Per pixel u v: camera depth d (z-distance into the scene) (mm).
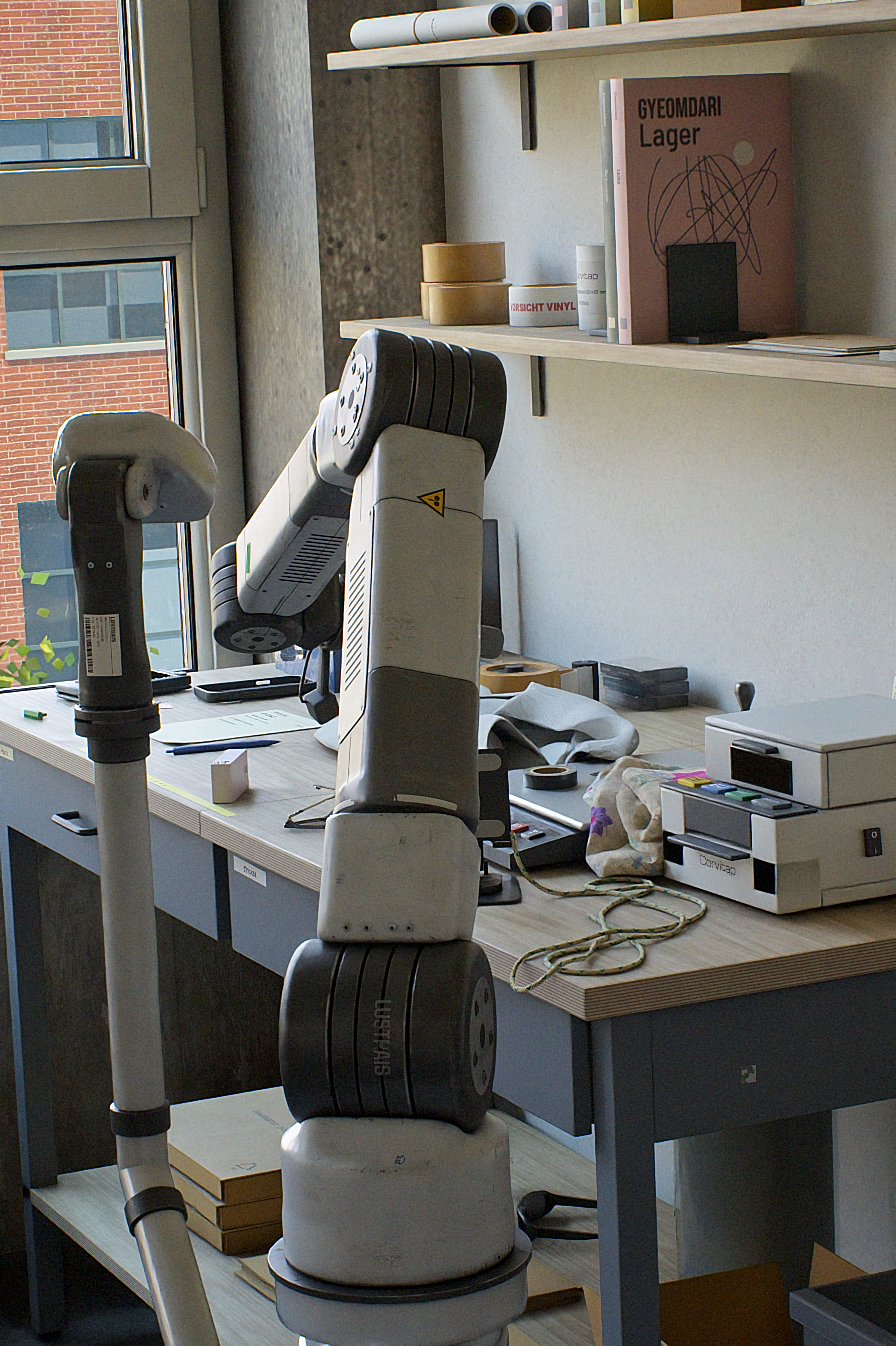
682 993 2882
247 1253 4247
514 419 4622
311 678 4484
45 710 4363
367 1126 2287
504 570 4702
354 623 2445
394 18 4315
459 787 2358
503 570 4705
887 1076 3021
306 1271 2307
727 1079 2948
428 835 2325
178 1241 2001
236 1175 4238
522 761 3698
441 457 2479
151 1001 2023
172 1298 1976
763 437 4010
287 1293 2317
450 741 2377
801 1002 2971
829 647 3922
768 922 3044
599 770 3562
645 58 4175
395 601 2413
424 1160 2270
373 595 2419
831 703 3261
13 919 4490
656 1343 2952
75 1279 4837
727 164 3813
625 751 3606
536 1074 2995
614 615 4411
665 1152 4442
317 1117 2297
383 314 4732
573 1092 2932
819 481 3903
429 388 2487
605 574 4423
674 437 4211
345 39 4654
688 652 4237
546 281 4488
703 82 3786
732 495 4093
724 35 3540
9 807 4388
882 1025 3012
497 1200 2311
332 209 4679
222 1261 4221
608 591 4420
